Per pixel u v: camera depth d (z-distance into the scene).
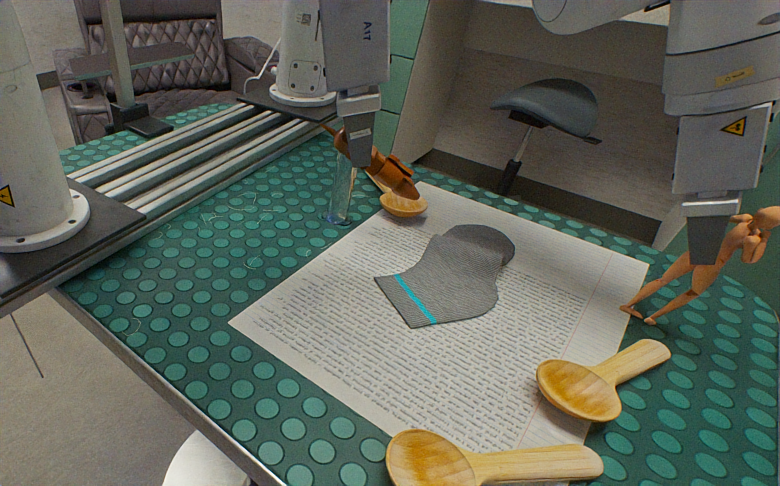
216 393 0.360
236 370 0.378
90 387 1.338
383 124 2.017
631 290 0.471
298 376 0.375
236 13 2.899
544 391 0.343
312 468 0.314
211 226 0.544
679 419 0.352
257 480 0.331
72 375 1.370
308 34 0.699
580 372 0.367
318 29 0.694
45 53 3.267
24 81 0.368
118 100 0.765
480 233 0.538
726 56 0.293
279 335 0.409
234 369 0.379
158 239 0.520
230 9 2.915
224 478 1.107
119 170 0.598
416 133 2.187
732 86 0.298
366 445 0.328
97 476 1.133
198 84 2.091
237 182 0.630
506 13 1.895
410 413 0.350
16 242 0.428
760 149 0.307
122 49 0.709
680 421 0.351
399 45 1.800
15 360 1.408
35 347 1.451
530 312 0.441
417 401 0.358
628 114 1.833
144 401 1.305
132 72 1.959
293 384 0.368
